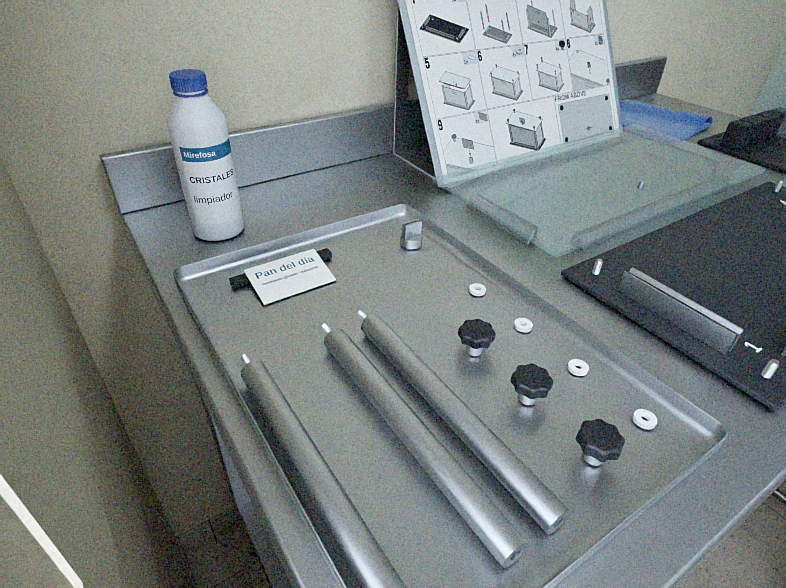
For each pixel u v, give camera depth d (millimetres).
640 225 693
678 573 329
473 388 448
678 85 1322
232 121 734
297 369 461
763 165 874
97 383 723
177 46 646
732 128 905
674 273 589
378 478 375
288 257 580
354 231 659
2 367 272
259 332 499
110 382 846
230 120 731
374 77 823
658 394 442
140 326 823
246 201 722
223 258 578
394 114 834
